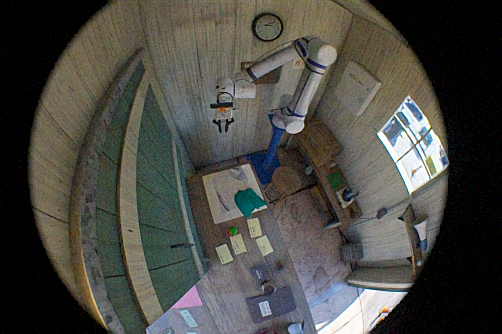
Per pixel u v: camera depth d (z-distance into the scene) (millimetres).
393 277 612
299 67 1166
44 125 68
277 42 897
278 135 1482
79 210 115
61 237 77
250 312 626
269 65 794
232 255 846
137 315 120
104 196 198
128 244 208
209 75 1033
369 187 1256
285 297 675
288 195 1815
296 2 555
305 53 679
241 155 2289
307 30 801
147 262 256
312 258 1569
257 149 2291
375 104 927
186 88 1063
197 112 1326
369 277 976
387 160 961
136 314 120
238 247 872
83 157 155
